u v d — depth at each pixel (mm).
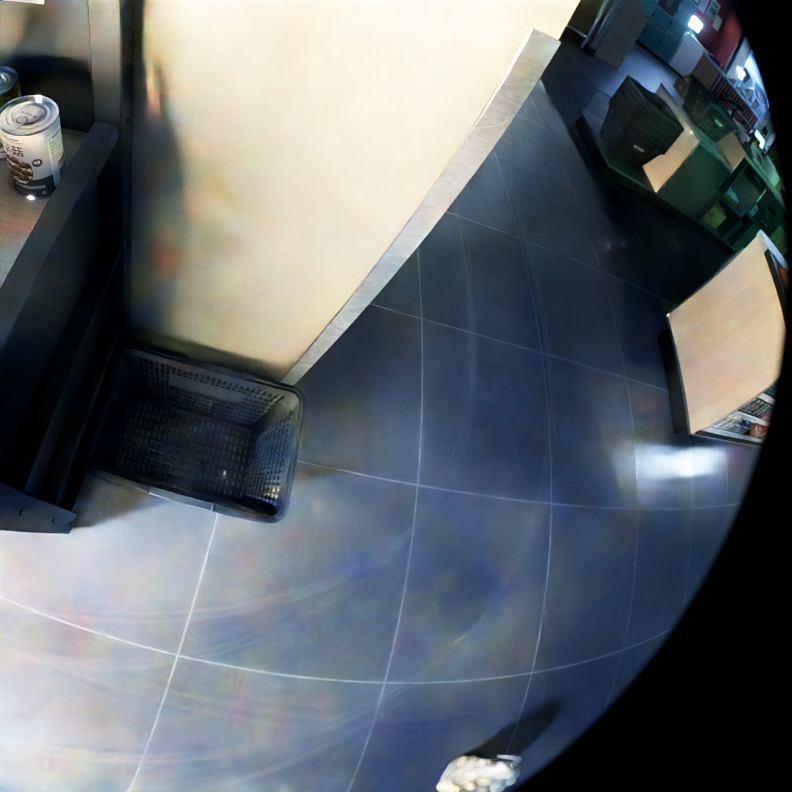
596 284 1642
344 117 534
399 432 1282
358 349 1442
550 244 1762
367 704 824
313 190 651
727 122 1362
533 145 2206
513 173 2028
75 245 669
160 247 885
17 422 605
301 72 504
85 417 926
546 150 2198
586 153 2258
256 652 936
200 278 933
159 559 1079
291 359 1112
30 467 599
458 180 541
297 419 1062
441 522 1116
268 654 932
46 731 791
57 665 903
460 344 1458
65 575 1042
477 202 1874
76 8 481
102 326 1034
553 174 2071
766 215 1362
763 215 1422
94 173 540
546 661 791
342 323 908
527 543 1045
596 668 704
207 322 1078
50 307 629
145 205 795
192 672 907
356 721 797
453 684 820
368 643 931
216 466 1223
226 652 938
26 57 558
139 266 963
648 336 1480
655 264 1752
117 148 619
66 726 805
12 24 519
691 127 1579
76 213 515
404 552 1074
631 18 2890
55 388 666
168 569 1064
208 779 721
